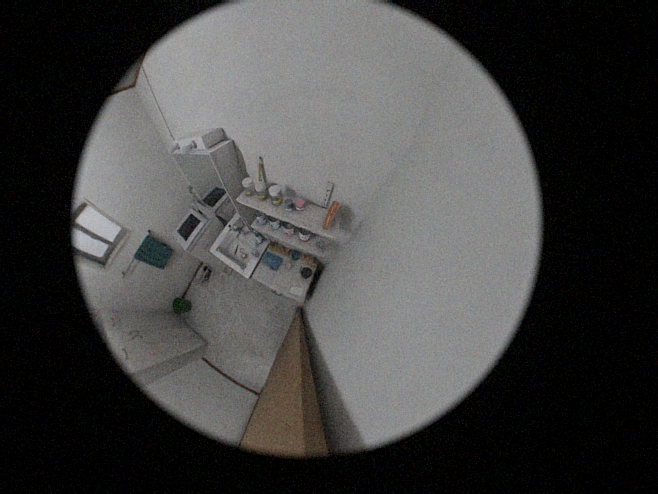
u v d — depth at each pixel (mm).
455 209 72
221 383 480
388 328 103
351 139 263
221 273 1566
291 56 116
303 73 151
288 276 993
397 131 191
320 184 432
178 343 515
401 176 226
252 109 258
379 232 278
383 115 178
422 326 61
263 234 1123
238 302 1371
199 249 1011
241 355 909
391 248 197
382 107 164
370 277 231
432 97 86
